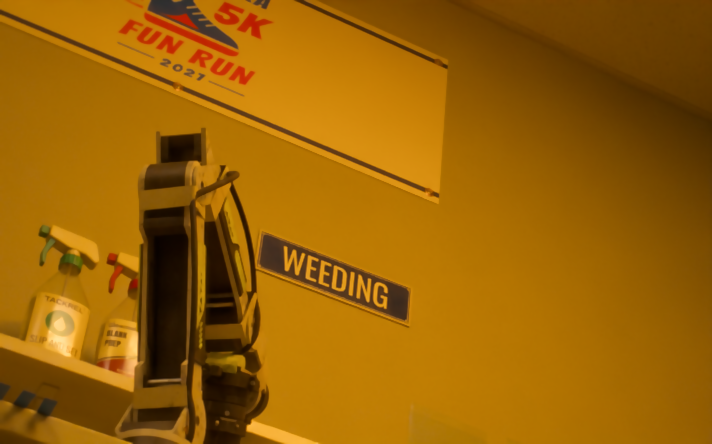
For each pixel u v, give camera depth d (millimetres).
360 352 2665
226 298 1889
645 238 3209
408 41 3195
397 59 3142
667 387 2989
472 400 2728
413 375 2694
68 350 2157
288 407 2526
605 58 3433
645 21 3340
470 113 3162
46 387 2086
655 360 3016
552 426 2786
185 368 1634
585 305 3007
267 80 2926
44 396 2103
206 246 1849
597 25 3360
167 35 2865
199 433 1648
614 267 3111
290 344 2601
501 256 2969
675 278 3184
